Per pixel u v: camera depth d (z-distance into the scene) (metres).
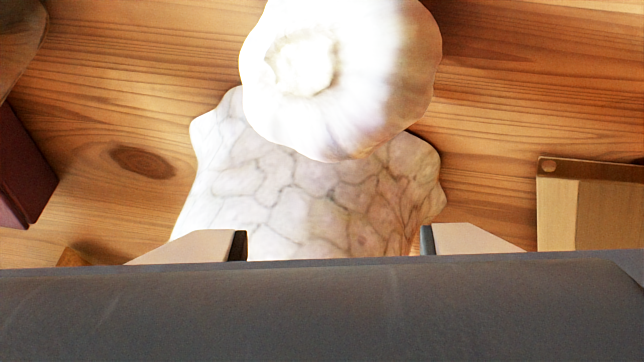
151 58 0.282
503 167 0.301
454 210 0.331
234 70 0.280
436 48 0.214
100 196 0.369
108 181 0.356
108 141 0.330
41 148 0.342
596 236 0.308
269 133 0.217
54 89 0.306
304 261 0.084
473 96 0.271
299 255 0.252
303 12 0.212
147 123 0.315
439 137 0.292
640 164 0.287
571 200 0.292
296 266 0.083
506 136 0.286
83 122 0.321
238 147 0.277
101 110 0.312
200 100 0.297
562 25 0.239
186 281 0.050
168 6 0.259
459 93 0.271
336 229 0.261
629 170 0.282
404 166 0.289
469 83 0.266
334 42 0.206
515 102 0.270
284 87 0.209
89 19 0.270
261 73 0.212
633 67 0.248
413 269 0.054
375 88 0.206
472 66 0.259
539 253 0.089
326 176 0.269
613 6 0.230
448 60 0.259
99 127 0.322
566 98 0.264
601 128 0.274
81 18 0.270
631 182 0.279
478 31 0.246
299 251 0.252
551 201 0.294
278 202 0.259
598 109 0.266
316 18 0.210
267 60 0.212
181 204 0.363
